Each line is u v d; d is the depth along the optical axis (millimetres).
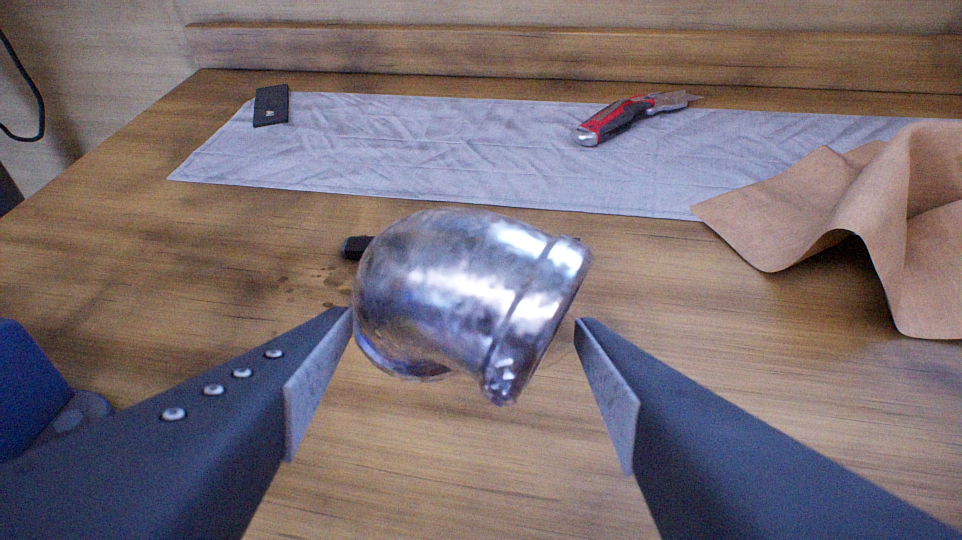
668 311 462
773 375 411
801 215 527
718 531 65
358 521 354
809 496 67
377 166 642
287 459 96
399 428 400
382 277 132
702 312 458
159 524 58
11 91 1038
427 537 344
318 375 112
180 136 730
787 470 73
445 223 130
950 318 427
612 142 647
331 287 508
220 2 843
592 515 347
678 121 670
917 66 666
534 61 763
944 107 659
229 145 703
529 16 760
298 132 713
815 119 656
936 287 446
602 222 548
